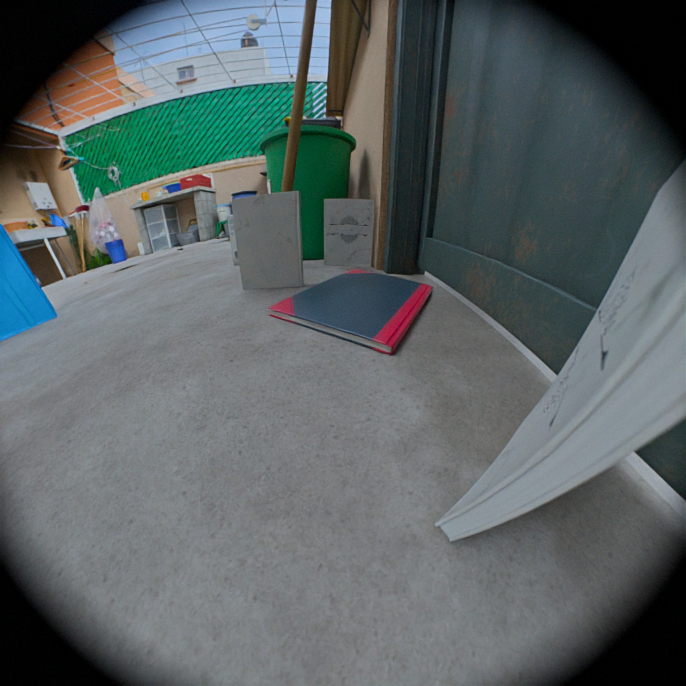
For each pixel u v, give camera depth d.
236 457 0.145
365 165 0.596
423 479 0.134
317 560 0.090
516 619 0.052
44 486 0.081
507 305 0.259
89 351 0.252
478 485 0.104
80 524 0.073
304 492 0.128
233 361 0.245
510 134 0.175
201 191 2.064
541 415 0.087
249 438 0.161
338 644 0.054
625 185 0.083
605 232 0.110
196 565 0.077
